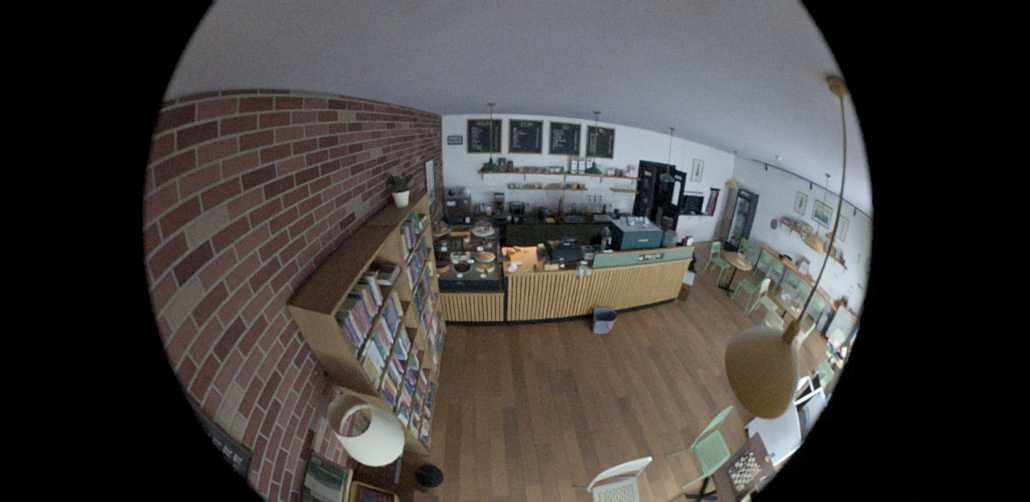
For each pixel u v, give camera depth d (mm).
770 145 1106
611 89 1236
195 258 207
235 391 212
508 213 5002
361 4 276
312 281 874
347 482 375
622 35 468
